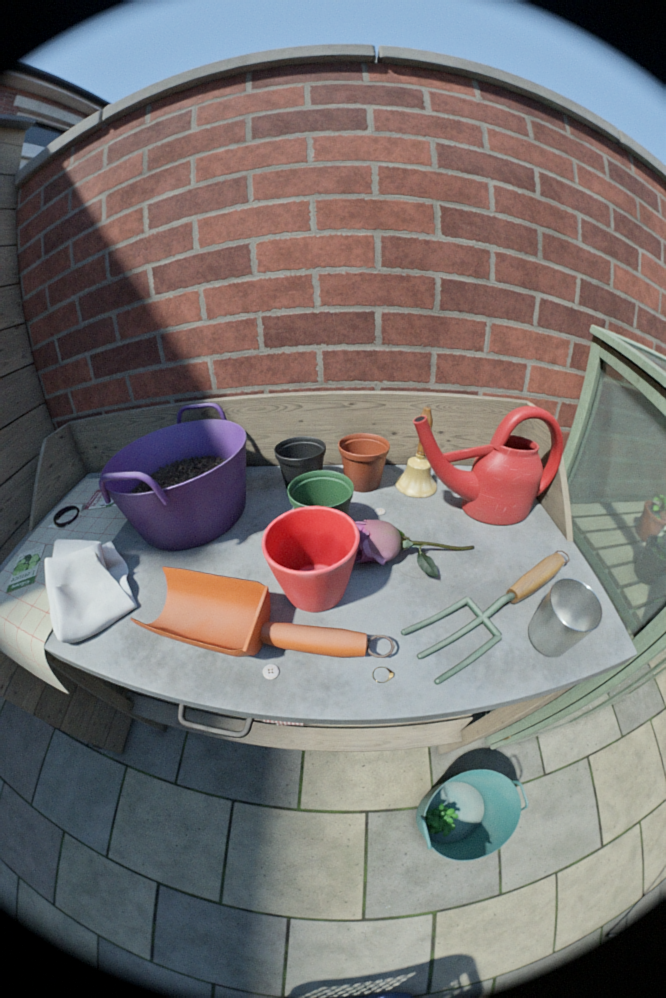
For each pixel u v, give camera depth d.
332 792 0.655
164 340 0.514
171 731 0.804
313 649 0.283
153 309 0.474
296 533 0.372
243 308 0.483
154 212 0.349
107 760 0.632
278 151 0.293
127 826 0.425
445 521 0.473
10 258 0.300
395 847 0.461
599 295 0.377
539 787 0.515
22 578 0.353
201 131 0.245
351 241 0.405
